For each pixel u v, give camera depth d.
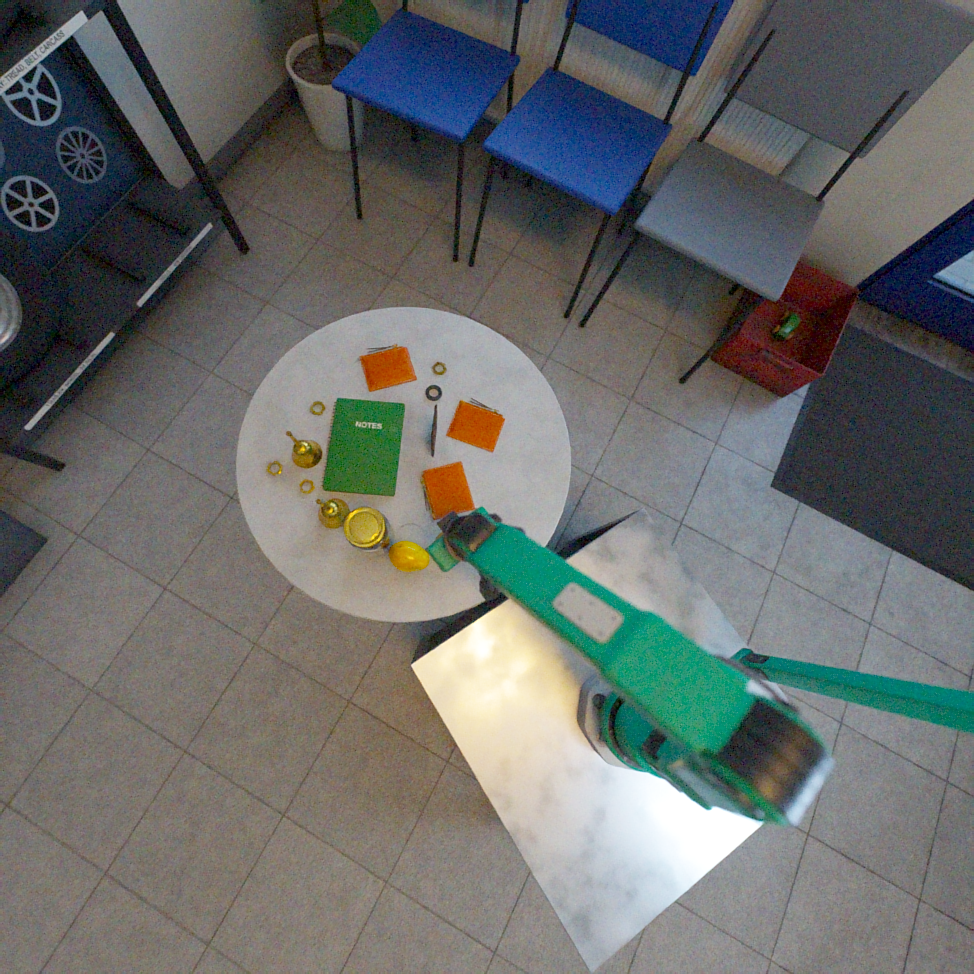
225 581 1.355
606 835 0.785
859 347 1.658
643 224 1.178
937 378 1.638
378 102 1.249
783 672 0.684
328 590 0.861
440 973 1.135
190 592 1.342
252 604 1.341
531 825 0.784
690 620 0.885
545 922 1.171
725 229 1.192
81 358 1.305
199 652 1.301
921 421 1.590
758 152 1.344
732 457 1.529
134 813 1.194
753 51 1.099
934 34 0.944
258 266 1.642
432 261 1.680
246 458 0.920
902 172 1.288
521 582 0.474
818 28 1.019
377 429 0.936
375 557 0.881
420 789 1.237
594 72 1.376
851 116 1.098
